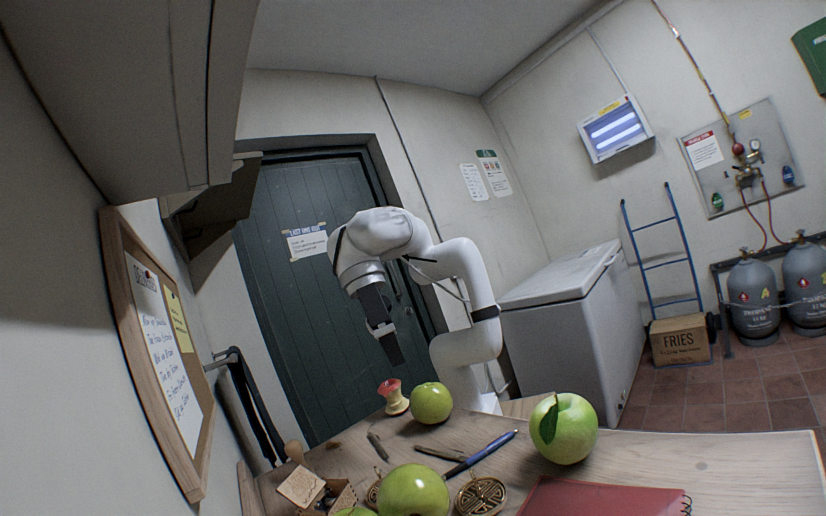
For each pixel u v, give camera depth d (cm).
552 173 213.3
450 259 60.0
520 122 222.6
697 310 142.9
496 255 191.8
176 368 25.6
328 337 130.7
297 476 32.2
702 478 14.1
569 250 217.3
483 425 40.6
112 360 13.6
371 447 45.4
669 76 125.5
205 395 37.1
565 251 220.4
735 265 110.1
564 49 173.7
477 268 57.6
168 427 15.8
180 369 27.3
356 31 130.6
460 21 144.1
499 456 31.9
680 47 113.4
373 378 136.9
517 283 197.6
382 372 140.4
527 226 226.9
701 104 115.6
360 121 157.2
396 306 155.7
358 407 128.4
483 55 184.2
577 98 179.6
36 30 5.4
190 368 33.7
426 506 22.4
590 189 191.9
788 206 86.7
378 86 173.0
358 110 158.7
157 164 18.7
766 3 62.6
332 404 122.2
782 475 8.7
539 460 28.0
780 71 71.5
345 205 155.1
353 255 44.8
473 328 56.7
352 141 160.5
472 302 56.3
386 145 163.0
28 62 6.2
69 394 7.8
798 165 76.8
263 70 130.3
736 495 10.6
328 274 139.4
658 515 13.2
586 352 118.4
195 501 14.9
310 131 137.1
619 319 139.4
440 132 195.6
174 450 15.5
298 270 131.5
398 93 183.2
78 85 9.1
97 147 13.5
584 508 17.9
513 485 25.9
